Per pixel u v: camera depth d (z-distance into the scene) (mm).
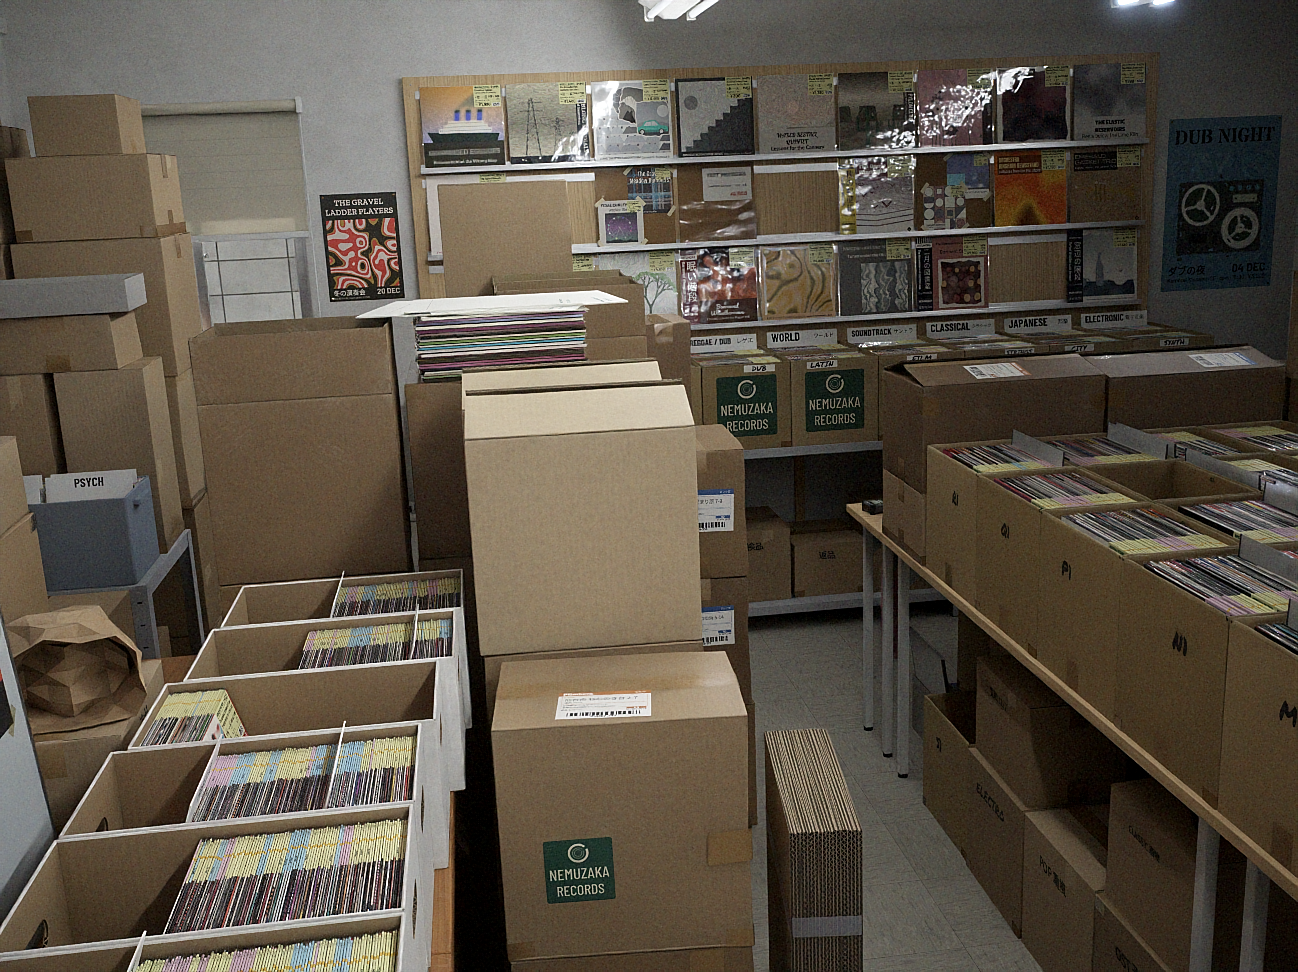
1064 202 5463
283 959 1112
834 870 1768
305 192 5083
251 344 2308
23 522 2122
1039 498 2847
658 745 1746
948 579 3282
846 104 5249
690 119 5176
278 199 5058
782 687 4610
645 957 1823
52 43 4839
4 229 3139
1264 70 5506
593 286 3003
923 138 5314
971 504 3091
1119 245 5552
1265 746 1972
